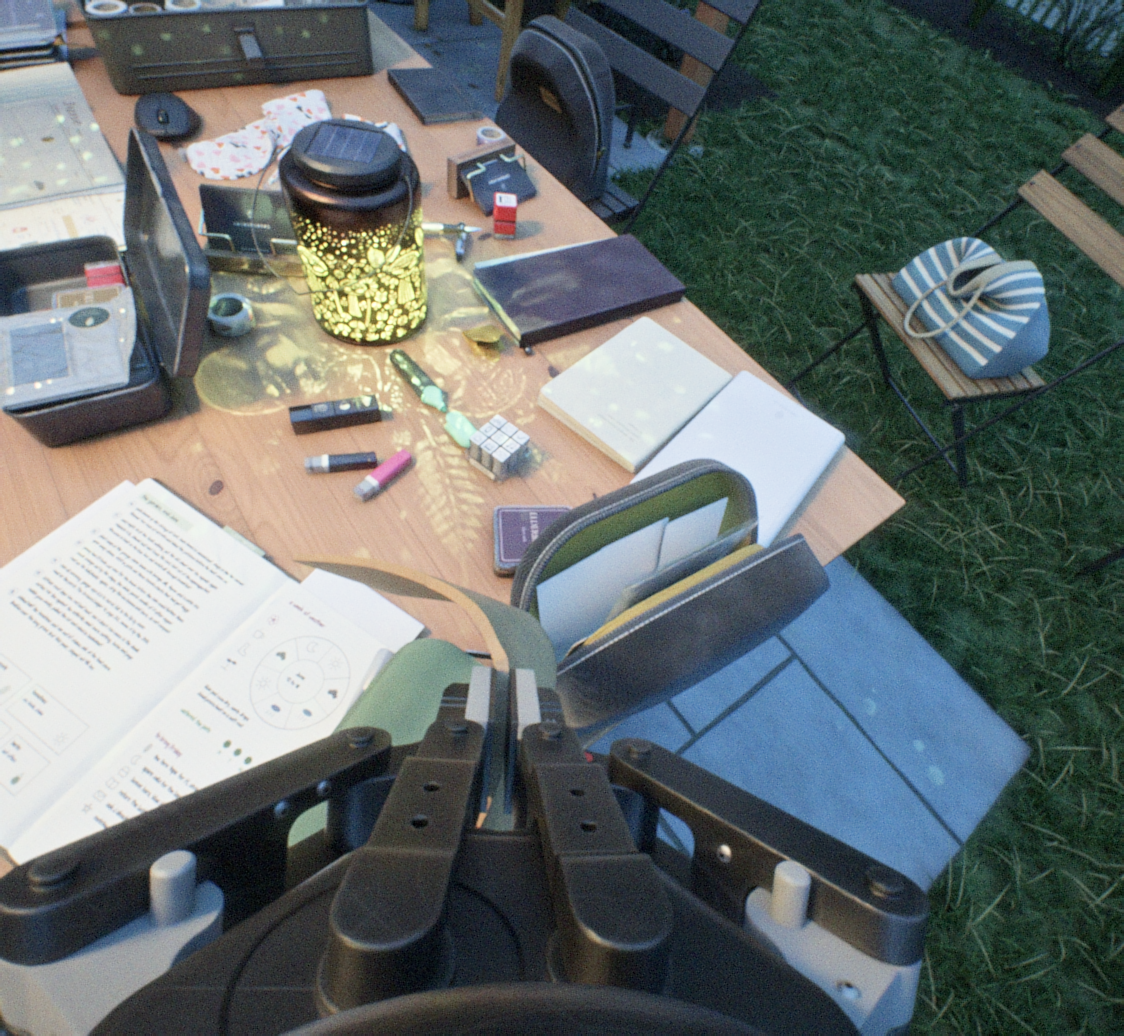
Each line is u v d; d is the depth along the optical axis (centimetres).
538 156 124.3
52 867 7.2
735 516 44.2
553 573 38.0
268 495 47.8
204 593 41.7
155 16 70.2
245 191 57.4
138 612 40.3
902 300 129.7
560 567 38.2
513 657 19.3
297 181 46.0
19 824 33.2
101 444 47.9
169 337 50.6
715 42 115.7
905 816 114.3
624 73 127.2
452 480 51.3
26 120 53.9
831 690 126.1
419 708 36.4
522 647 20.7
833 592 139.4
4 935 6.7
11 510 43.8
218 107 76.7
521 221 73.5
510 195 68.4
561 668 32.5
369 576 27.5
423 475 51.1
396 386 56.0
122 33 69.8
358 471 50.3
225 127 74.6
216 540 44.0
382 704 35.4
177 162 69.2
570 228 74.4
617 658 30.8
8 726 35.6
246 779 9.7
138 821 8.4
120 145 69.3
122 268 52.9
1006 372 117.0
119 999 6.5
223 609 41.4
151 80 74.6
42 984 6.6
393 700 35.7
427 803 8.7
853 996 7.5
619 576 40.9
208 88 78.5
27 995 6.7
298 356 56.1
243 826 8.8
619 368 59.5
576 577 37.7
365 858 7.1
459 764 9.9
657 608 31.6
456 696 15.1
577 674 31.8
